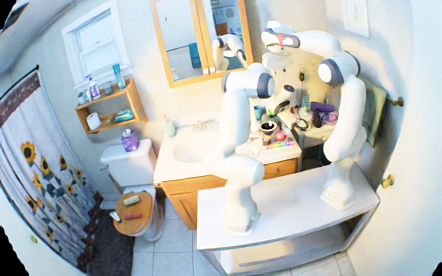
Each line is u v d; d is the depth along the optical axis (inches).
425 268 9.82
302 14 50.47
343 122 29.00
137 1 43.79
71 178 60.05
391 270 23.05
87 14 41.44
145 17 46.95
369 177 45.55
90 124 56.02
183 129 65.31
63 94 54.05
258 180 29.82
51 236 37.42
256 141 54.70
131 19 46.44
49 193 45.75
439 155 15.80
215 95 62.29
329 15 48.93
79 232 52.43
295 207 38.34
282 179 45.36
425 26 13.08
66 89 53.38
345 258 46.87
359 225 38.91
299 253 47.70
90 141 65.95
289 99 44.60
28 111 40.56
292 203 39.34
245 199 34.68
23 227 21.16
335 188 35.69
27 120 40.54
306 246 47.35
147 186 69.74
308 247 46.89
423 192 19.41
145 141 65.77
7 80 37.58
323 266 47.35
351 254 45.15
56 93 53.11
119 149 64.21
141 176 66.65
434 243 11.36
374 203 33.00
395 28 24.60
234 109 28.48
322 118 57.82
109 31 50.67
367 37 34.68
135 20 46.86
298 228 34.09
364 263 36.58
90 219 63.87
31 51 40.38
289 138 52.71
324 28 52.91
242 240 34.26
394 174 28.90
